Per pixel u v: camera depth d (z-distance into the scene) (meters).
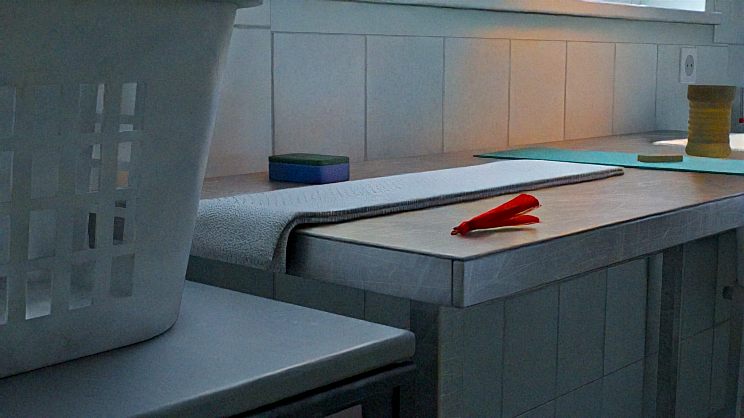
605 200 1.196
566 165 1.482
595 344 2.276
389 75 1.668
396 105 1.688
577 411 2.245
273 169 1.373
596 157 1.696
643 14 2.228
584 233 0.997
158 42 0.716
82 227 0.945
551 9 1.952
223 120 1.417
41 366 0.705
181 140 0.755
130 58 0.700
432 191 1.183
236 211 1.020
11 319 0.675
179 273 0.799
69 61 0.663
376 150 1.662
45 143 0.663
